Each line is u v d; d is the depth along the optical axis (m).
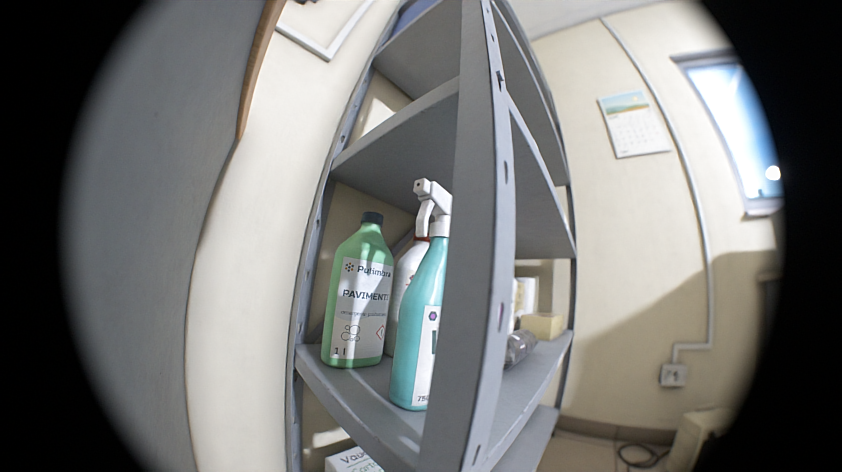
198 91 0.082
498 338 0.119
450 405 0.108
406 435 0.150
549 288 0.960
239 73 0.138
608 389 0.622
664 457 0.287
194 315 0.222
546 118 0.587
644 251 0.680
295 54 0.350
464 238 0.135
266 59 0.304
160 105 0.051
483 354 0.106
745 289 0.302
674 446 0.255
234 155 0.283
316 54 0.386
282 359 0.319
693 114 0.523
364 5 0.471
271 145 0.332
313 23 0.371
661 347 0.525
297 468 0.267
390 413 0.184
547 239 0.627
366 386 0.237
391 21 0.516
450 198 0.279
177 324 0.164
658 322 0.566
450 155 0.293
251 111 0.298
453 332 0.122
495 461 0.134
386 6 0.564
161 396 0.090
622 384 0.588
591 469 0.389
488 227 0.125
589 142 0.950
